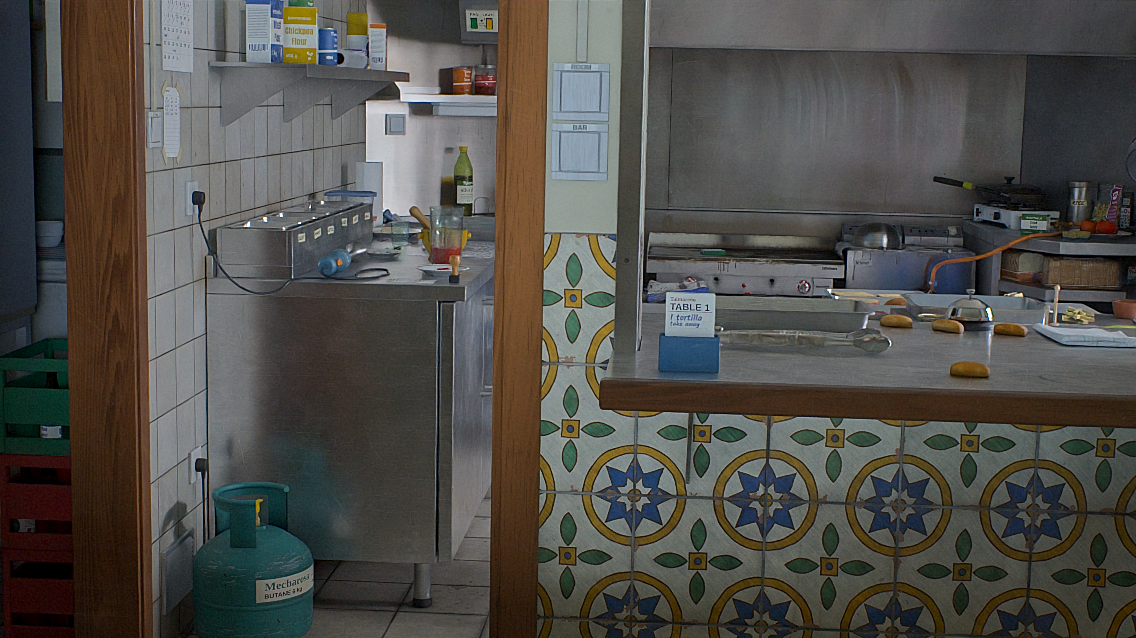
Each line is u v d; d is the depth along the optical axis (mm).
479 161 6588
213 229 4279
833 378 2187
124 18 3570
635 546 2433
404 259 4788
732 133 6930
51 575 4209
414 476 4251
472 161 6570
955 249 6548
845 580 2417
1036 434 2366
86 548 3751
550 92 2345
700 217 6974
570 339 2395
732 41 5981
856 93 6869
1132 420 2092
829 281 6525
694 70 6903
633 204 2324
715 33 5966
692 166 6962
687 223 6982
